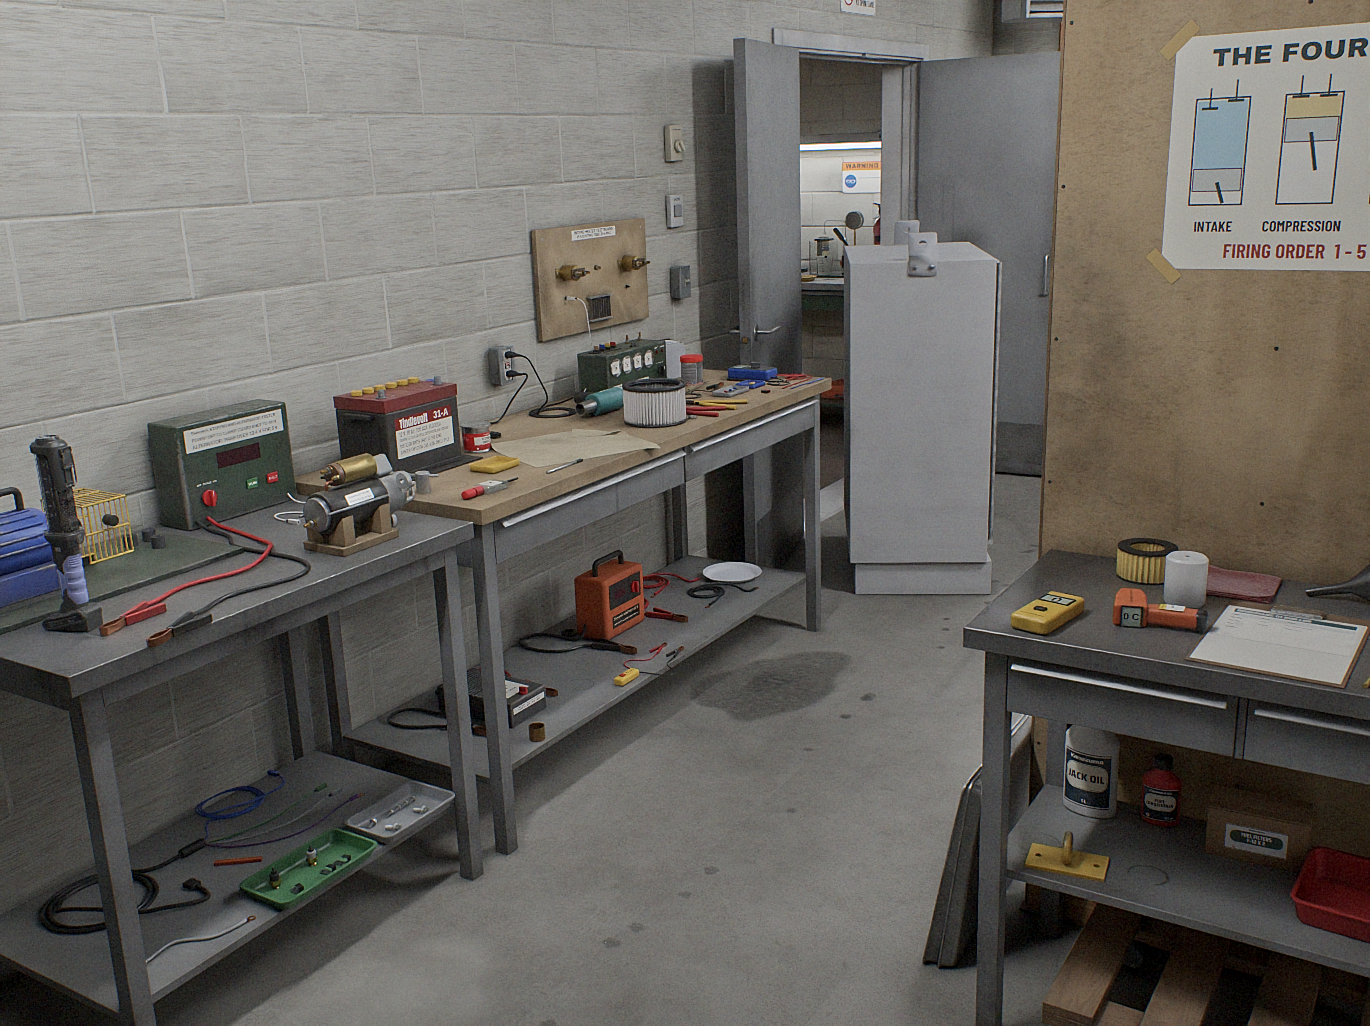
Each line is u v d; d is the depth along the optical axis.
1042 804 2.627
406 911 2.978
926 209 6.420
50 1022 2.651
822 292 7.296
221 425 2.928
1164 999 2.366
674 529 4.791
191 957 2.503
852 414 4.720
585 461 3.325
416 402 3.210
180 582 2.547
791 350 5.259
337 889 3.079
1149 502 2.526
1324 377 2.308
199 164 2.949
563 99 4.020
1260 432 2.387
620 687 3.665
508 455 3.415
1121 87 2.367
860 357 4.660
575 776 3.584
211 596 2.458
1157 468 2.502
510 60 3.793
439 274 3.645
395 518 2.842
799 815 3.334
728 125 4.863
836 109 7.652
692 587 4.447
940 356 4.633
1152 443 2.495
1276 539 2.419
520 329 3.972
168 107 2.867
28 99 2.604
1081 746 2.541
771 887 3.018
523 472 3.234
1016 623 2.220
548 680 3.732
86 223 2.735
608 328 4.363
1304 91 2.215
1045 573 2.506
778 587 4.440
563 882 3.070
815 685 4.122
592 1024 2.573
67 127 2.677
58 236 2.687
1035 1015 2.554
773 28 5.045
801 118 7.785
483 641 3.054
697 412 3.835
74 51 2.673
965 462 4.731
